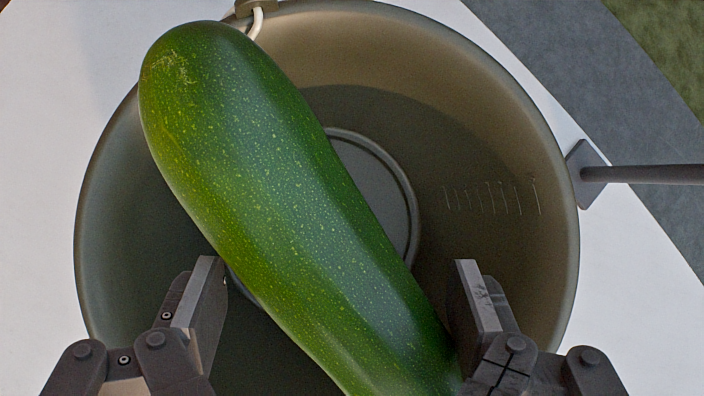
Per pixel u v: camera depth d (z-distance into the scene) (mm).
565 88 1388
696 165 358
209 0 508
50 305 504
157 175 335
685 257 1459
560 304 313
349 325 139
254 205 135
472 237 420
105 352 112
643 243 572
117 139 281
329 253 138
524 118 306
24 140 493
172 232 391
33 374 505
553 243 318
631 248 570
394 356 139
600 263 566
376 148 530
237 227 137
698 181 354
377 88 382
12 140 492
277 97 142
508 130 318
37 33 489
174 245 396
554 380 115
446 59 306
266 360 432
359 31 301
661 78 1422
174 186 143
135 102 279
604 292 569
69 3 491
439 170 448
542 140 306
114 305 296
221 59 137
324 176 143
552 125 552
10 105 489
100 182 282
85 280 281
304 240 136
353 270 140
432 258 498
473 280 147
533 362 115
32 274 501
